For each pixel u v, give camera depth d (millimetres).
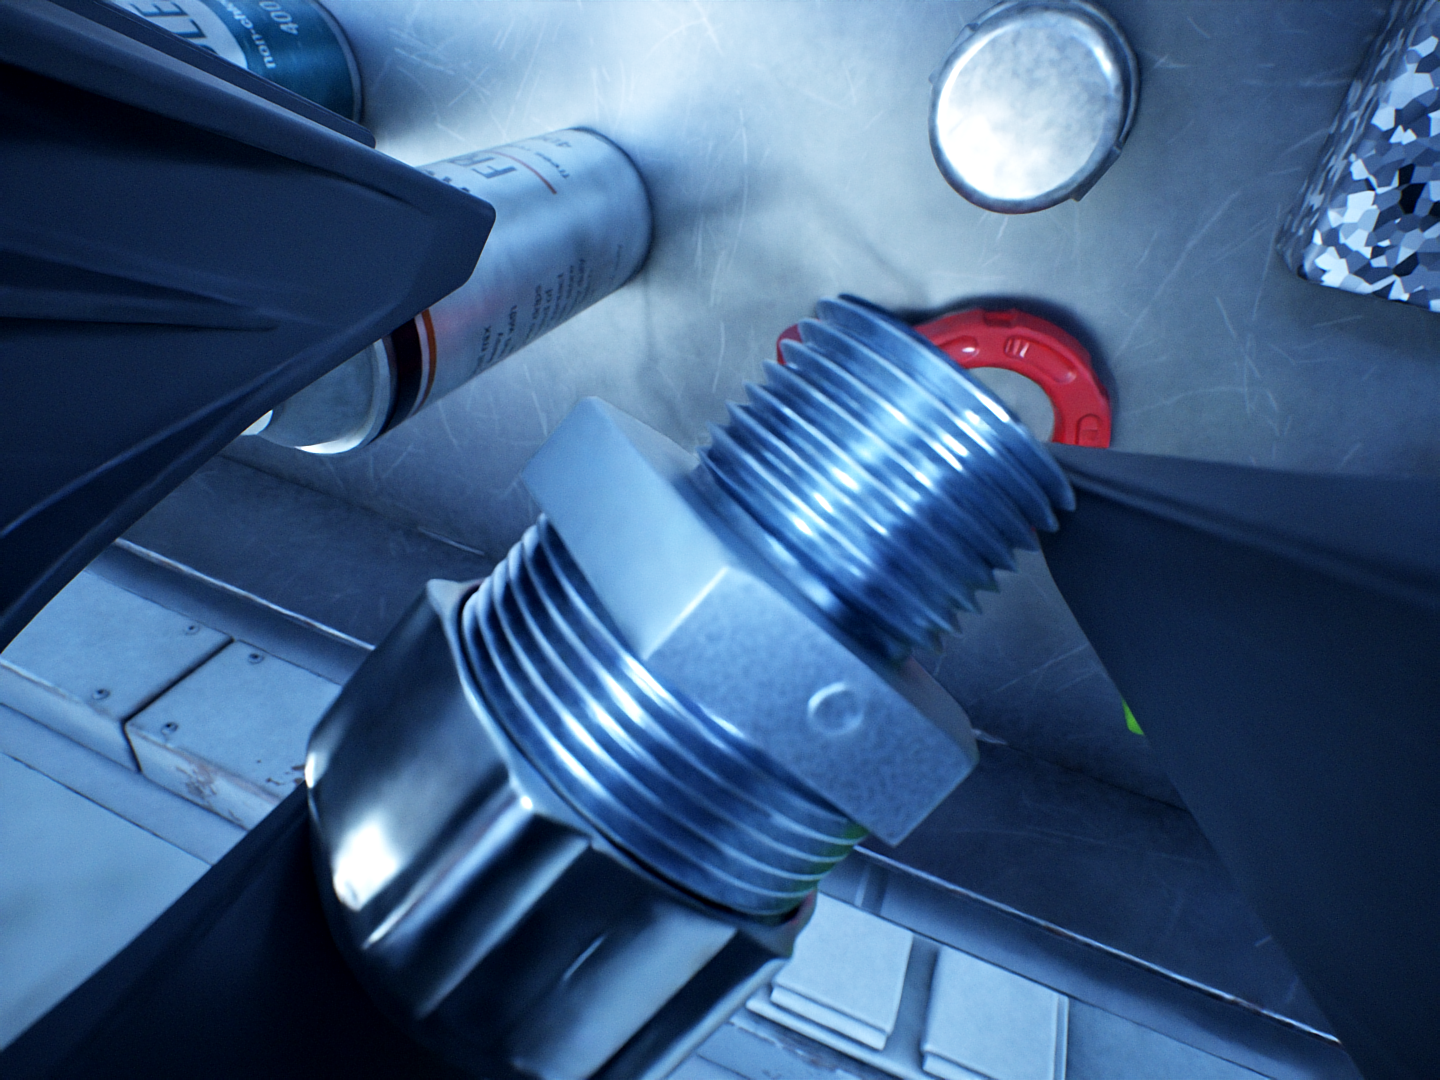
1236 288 277
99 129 81
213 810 367
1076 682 376
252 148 92
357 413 222
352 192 105
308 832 58
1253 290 275
